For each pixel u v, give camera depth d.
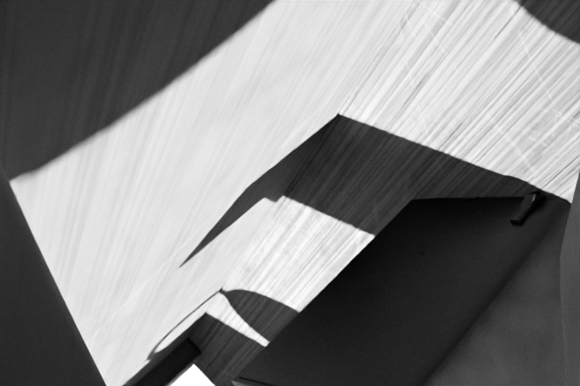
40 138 0.182
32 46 0.148
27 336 0.052
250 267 0.607
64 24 0.151
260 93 0.298
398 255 0.407
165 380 0.721
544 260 0.359
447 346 0.326
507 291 0.345
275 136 0.374
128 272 0.355
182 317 0.608
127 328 0.461
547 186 0.387
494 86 0.376
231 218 0.449
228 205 0.414
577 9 0.326
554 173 0.380
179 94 0.232
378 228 0.487
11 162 0.179
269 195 0.487
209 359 0.745
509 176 0.400
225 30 0.221
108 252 0.303
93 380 0.068
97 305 0.357
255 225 0.536
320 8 0.273
